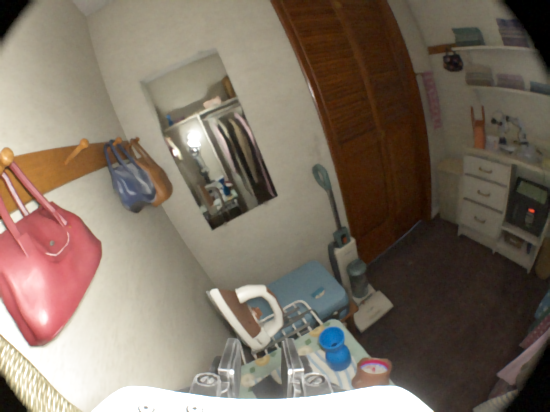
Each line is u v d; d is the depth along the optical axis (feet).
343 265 4.247
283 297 3.491
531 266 2.197
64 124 1.140
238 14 2.637
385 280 5.026
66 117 1.183
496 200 3.135
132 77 2.490
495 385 1.186
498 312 2.383
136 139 2.401
